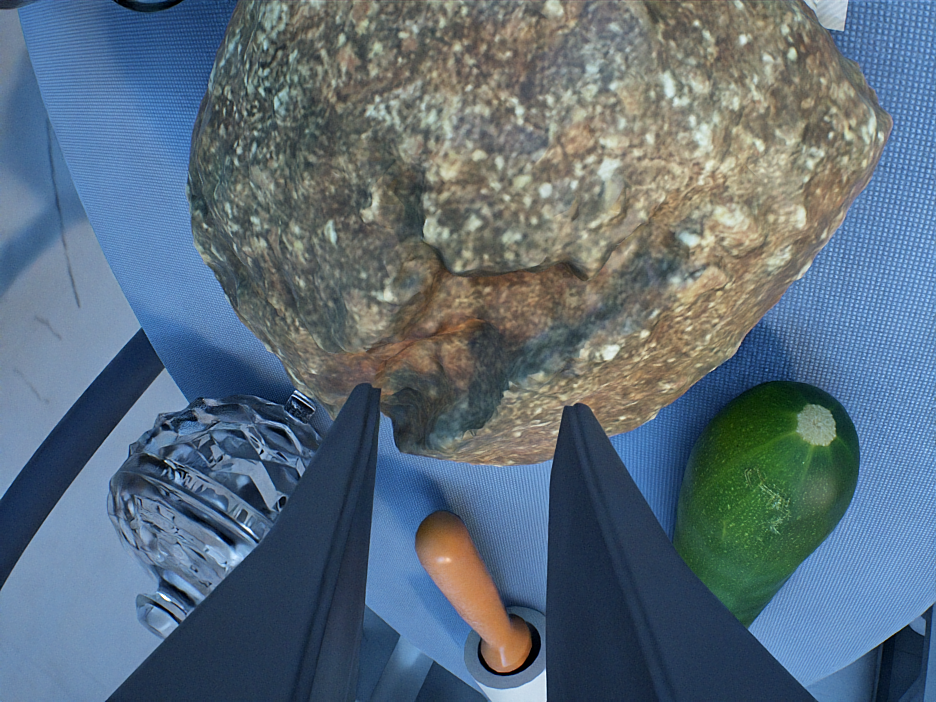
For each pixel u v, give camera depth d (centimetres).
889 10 16.0
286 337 16.3
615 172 12.5
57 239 62.2
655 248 14.0
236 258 16.7
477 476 33.6
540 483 32.3
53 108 27.6
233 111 14.4
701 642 5.8
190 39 23.0
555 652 8.2
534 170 12.3
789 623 33.7
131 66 24.6
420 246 13.3
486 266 13.0
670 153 12.7
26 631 59.0
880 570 29.0
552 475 9.4
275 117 13.5
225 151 14.8
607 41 12.1
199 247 17.5
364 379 16.7
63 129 28.2
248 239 15.1
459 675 52.6
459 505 35.8
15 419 59.2
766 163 13.3
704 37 12.4
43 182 59.3
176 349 35.8
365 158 12.9
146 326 35.5
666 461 28.7
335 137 12.8
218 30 22.4
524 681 37.2
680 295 14.0
